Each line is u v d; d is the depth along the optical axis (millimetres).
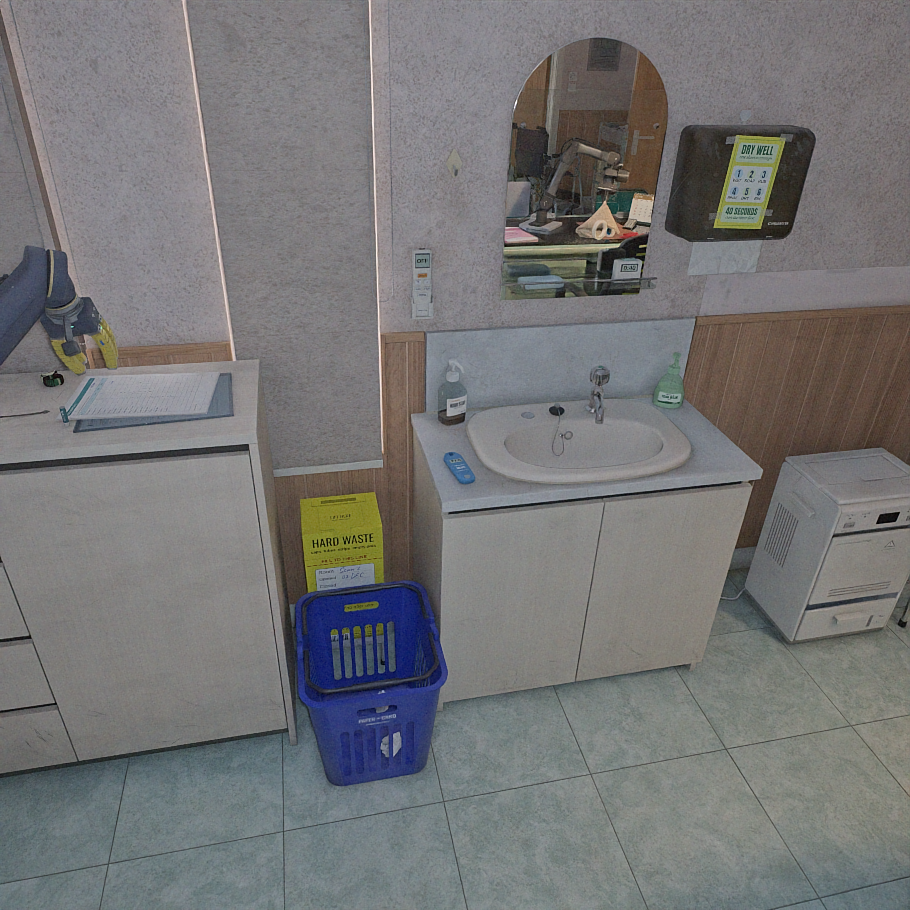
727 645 2293
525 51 1603
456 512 1695
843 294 2117
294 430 1932
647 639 2044
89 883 1610
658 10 1619
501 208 1772
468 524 1690
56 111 1474
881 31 1749
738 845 1724
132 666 1674
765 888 1638
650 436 1932
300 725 1989
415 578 2249
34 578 1498
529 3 1557
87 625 1588
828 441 2398
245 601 1648
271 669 1773
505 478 1717
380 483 2101
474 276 1847
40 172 1583
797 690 2141
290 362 1831
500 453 1787
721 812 1797
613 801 1815
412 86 1591
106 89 1473
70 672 1644
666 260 1940
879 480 2111
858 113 1843
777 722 2039
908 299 2177
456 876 1644
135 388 1579
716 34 1671
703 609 2029
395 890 1614
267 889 1608
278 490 2039
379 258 1771
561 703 2078
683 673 2187
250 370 1694
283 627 1771
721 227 1784
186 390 1577
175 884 1613
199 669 1723
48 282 1258
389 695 1636
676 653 2105
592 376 1941
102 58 1445
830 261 2052
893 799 1840
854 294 2126
